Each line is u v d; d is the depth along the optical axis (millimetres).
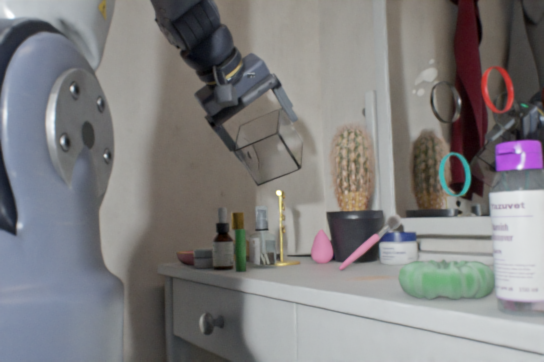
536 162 399
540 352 356
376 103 1039
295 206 1220
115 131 1002
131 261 999
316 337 588
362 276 684
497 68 729
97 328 231
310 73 1277
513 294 392
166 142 1057
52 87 226
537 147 401
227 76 719
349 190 915
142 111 1035
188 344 971
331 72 1256
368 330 516
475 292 465
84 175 243
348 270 768
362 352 523
